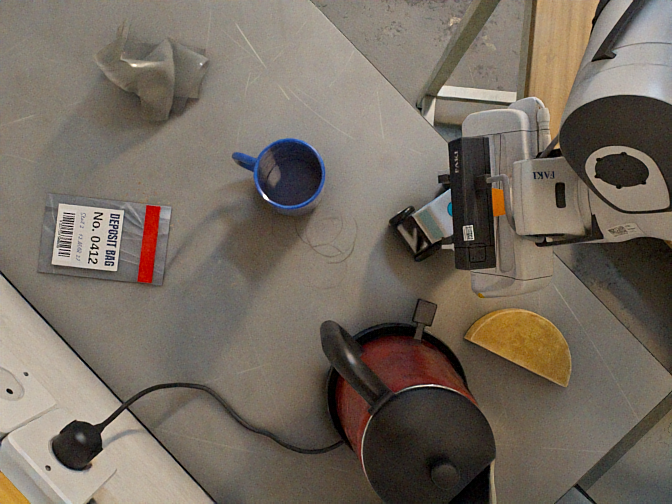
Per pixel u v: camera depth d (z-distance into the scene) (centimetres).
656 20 33.2
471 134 53.6
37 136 66.5
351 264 66.1
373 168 66.5
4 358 46.3
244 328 65.8
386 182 66.4
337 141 66.6
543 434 65.5
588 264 156.2
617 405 65.6
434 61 158.0
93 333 65.8
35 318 64.8
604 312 66.0
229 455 65.4
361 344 63.8
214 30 67.0
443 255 66.2
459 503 46.1
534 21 64.7
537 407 65.6
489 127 51.8
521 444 65.5
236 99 66.7
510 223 43.4
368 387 45.2
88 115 66.6
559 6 64.6
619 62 32.9
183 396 65.6
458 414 43.6
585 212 42.2
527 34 67.2
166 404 65.5
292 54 66.9
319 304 66.0
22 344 58.3
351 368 45.1
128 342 65.8
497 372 65.7
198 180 66.4
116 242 65.1
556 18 64.6
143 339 65.8
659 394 65.7
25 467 39.4
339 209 66.3
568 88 64.3
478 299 66.0
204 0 67.1
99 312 65.9
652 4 34.0
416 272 66.1
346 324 65.9
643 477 131.2
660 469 129.2
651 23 33.2
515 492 65.3
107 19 67.0
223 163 66.5
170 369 65.7
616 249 156.4
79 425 43.1
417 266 66.1
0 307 60.5
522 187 41.6
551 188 41.7
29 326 62.3
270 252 66.1
